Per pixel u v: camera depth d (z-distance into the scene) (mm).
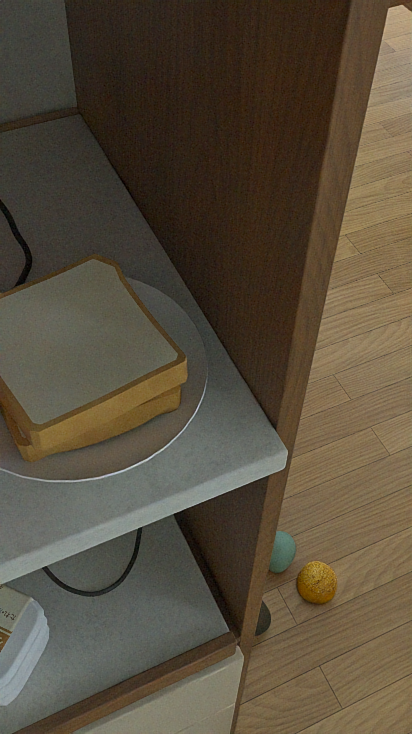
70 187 718
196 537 946
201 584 903
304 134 385
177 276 651
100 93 700
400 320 1835
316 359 1756
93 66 693
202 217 559
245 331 553
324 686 1320
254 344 545
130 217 695
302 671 1334
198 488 530
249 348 557
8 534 504
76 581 902
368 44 335
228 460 543
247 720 1284
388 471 1581
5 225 684
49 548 501
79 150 752
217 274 569
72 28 716
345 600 1413
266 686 1317
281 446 551
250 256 499
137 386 513
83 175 729
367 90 355
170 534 941
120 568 913
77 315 554
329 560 1459
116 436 542
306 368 514
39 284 565
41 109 794
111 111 686
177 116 539
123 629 869
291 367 505
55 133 768
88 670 841
